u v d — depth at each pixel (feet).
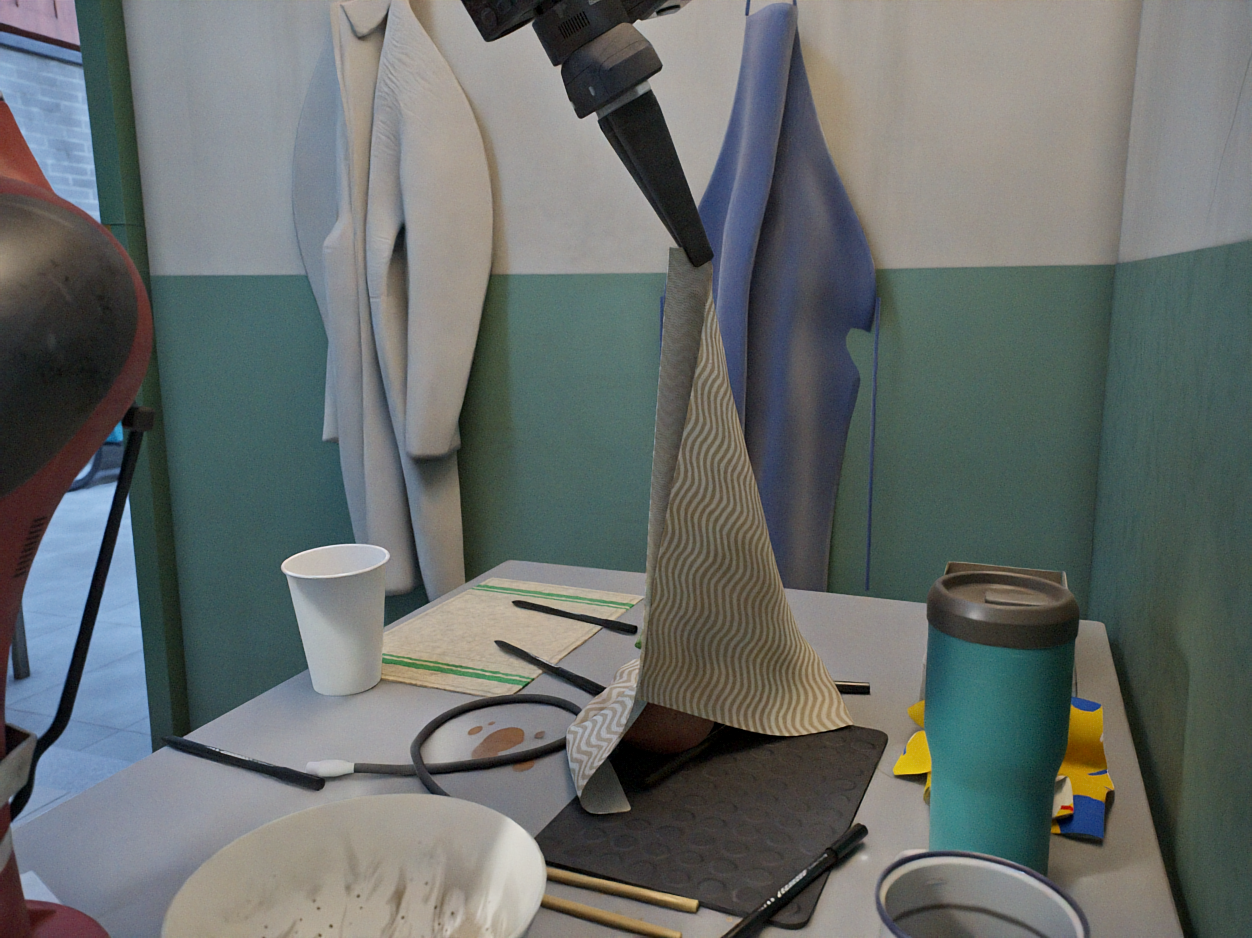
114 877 2.018
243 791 2.348
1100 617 3.926
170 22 5.828
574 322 5.236
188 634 6.590
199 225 6.003
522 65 5.107
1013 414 4.543
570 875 1.971
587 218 5.120
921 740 2.443
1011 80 4.329
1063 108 4.277
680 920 1.861
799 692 2.636
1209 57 2.388
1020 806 1.890
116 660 9.794
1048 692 1.839
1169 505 2.426
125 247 6.039
